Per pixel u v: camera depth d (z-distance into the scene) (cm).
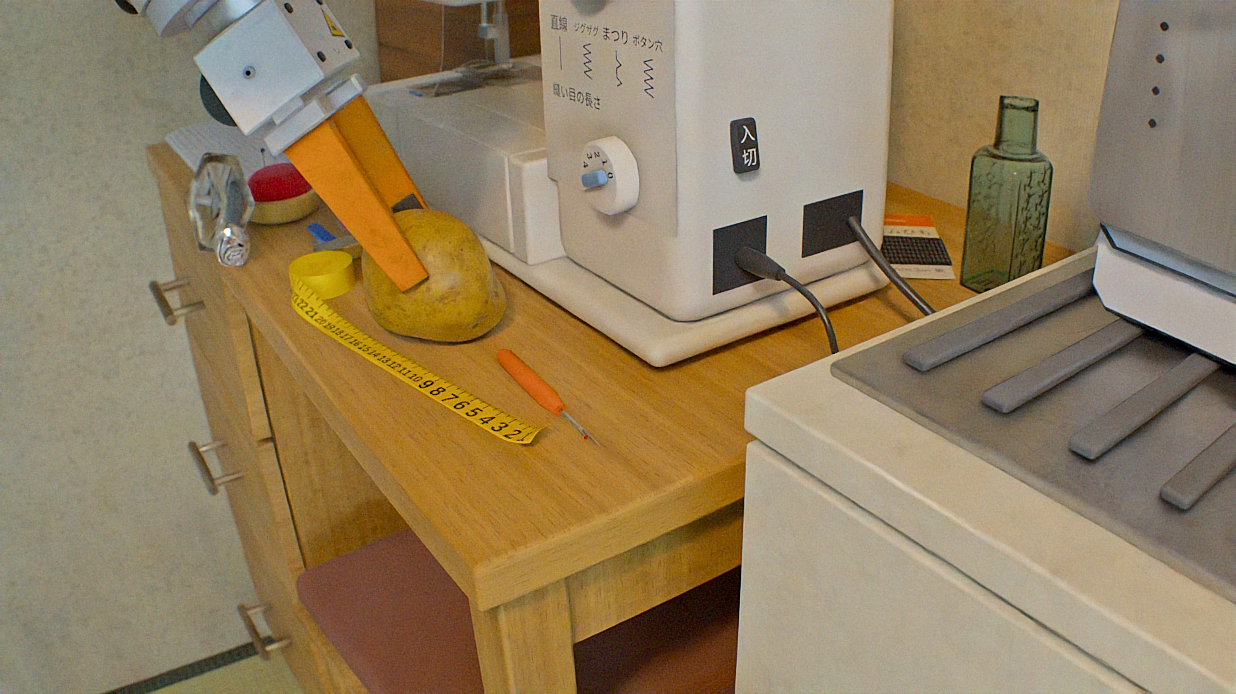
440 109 69.7
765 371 52.9
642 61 47.7
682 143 47.9
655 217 50.4
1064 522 28.7
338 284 62.5
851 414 34.9
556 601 43.9
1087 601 25.6
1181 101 31.7
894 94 79.9
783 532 37.0
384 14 105.2
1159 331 36.5
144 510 115.5
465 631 72.5
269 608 112.4
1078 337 38.2
